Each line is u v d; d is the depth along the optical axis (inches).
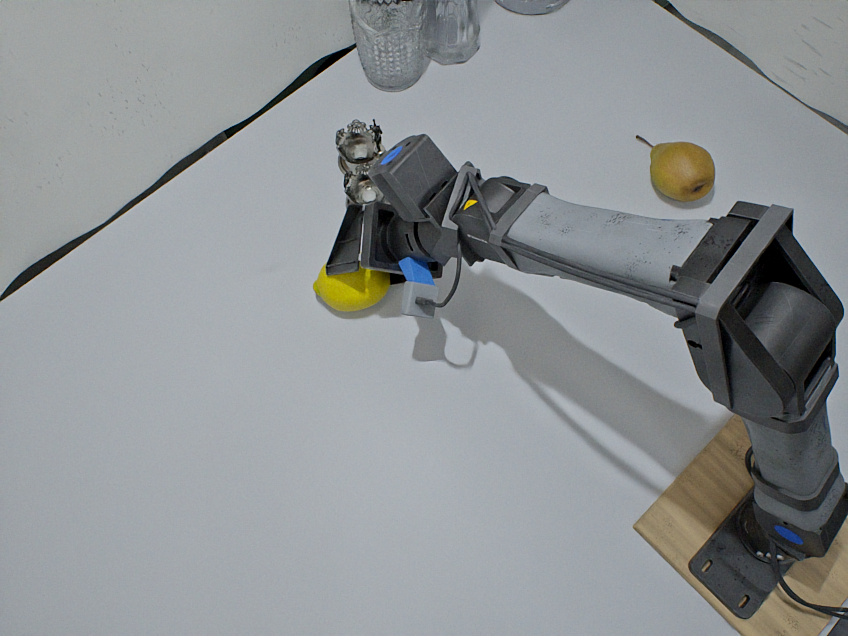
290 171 36.48
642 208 35.16
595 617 27.78
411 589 28.33
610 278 17.13
